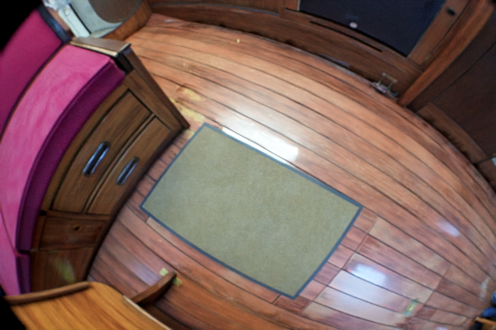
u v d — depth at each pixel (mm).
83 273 476
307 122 672
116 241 568
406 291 516
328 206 592
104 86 269
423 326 450
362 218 592
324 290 536
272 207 593
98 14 722
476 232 554
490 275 470
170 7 739
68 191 326
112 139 394
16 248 146
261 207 593
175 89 716
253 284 544
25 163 184
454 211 586
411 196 606
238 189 606
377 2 336
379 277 539
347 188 616
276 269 547
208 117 679
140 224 587
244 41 787
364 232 581
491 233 542
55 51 287
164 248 569
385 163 636
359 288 532
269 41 787
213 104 692
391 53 519
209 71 736
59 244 330
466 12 138
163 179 614
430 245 558
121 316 190
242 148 637
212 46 782
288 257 556
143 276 540
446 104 521
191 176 616
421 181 619
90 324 119
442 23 254
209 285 541
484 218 567
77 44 286
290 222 582
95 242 507
